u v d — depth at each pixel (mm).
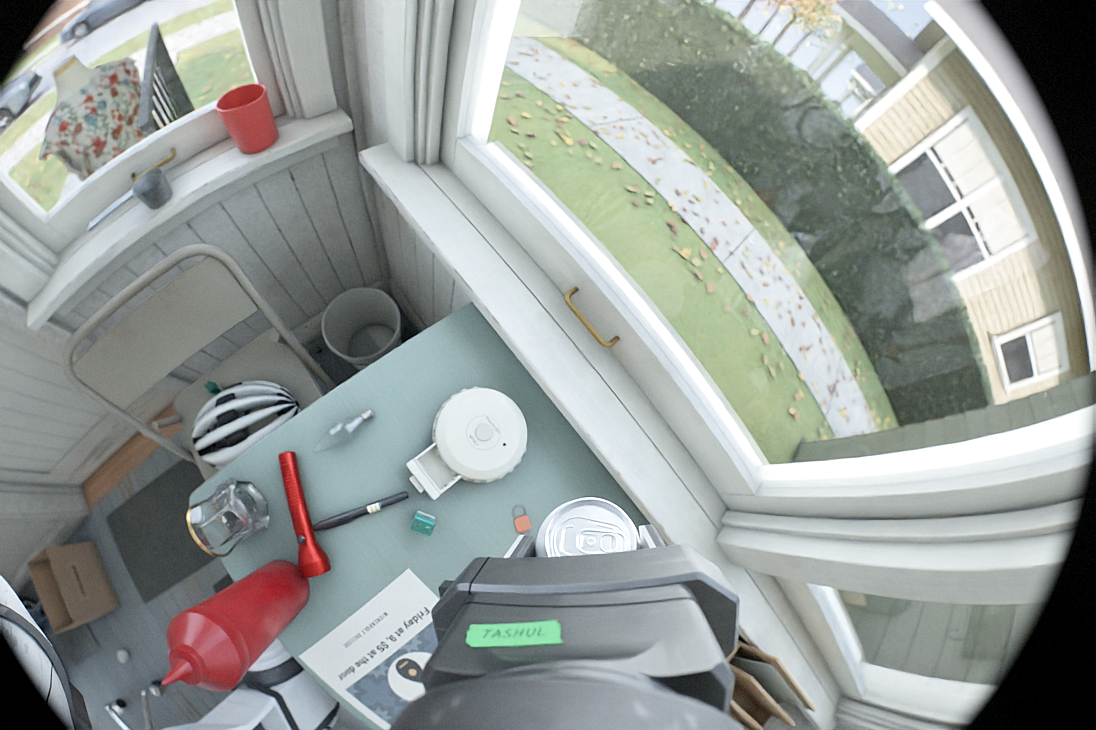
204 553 743
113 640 437
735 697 360
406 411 421
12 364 234
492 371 471
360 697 271
